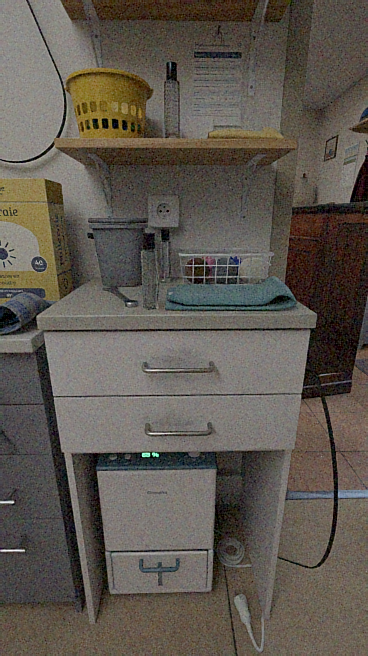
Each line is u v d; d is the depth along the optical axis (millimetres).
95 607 884
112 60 783
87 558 810
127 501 809
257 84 805
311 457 1502
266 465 850
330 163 3959
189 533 850
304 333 596
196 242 928
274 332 595
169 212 874
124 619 892
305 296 1890
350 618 893
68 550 801
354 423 1754
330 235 1686
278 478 749
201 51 776
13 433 684
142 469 778
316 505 1249
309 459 1490
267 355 610
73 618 894
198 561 882
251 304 590
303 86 800
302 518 1194
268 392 636
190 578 903
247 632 863
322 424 1746
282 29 769
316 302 1798
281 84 806
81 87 649
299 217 1857
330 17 2291
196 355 607
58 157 849
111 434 661
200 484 796
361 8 2194
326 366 1971
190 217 905
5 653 822
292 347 605
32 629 870
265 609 877
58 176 864
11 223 740
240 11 725
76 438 662
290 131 831
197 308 591
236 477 1173
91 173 863
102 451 674
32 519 765
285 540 1112
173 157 753
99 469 775
